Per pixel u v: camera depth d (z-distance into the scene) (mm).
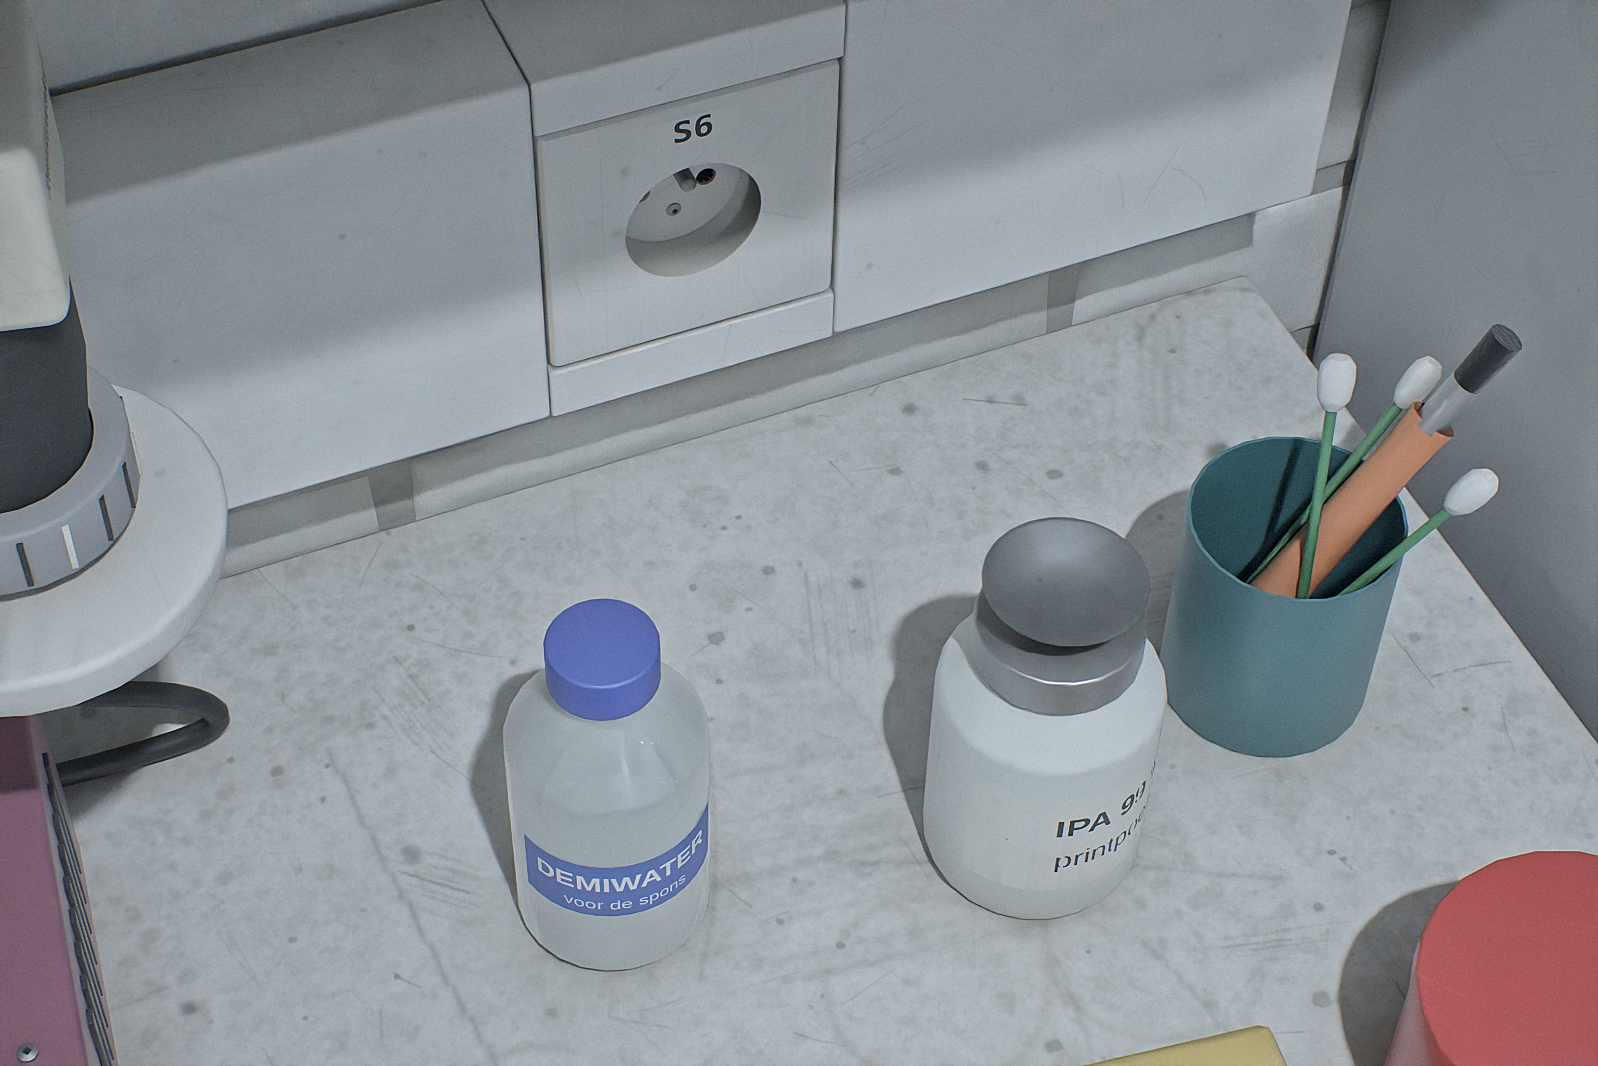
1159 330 928
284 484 777
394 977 763
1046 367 916
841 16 736
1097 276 924
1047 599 717
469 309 757
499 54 718
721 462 886
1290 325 985
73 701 554
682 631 842
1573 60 794
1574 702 894
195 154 691
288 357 744
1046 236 830
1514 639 847
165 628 556
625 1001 760
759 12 731
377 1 730
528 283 759
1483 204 859
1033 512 876
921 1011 760
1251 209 859
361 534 873
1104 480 885
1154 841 797
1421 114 877
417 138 708
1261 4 796
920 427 898
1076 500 879
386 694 825
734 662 835
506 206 736
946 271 824
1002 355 919
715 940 773
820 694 828
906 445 893
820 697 828
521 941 772
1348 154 931
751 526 870
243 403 749
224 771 806
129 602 557
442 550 861
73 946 664
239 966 765
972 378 912
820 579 856
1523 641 912
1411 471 777
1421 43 865
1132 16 779
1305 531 794
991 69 772
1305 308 982
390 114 702
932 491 880
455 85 710
